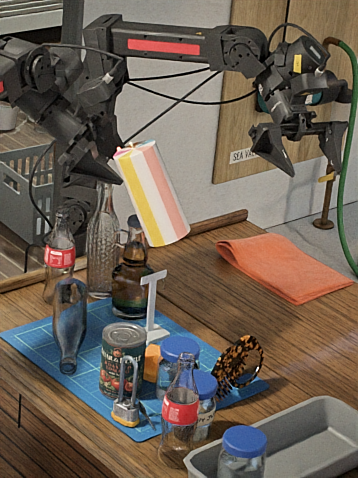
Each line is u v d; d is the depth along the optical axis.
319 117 4.216
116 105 3.661
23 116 4.977
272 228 4.304
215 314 2.275
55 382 2.046
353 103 3.955
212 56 2.151
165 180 1.998
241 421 1.994
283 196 4.287
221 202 4.104
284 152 2.070
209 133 3.945
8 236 4.086
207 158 3.984
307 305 2.332
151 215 2.002
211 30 2.163
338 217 4.086
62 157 1.938
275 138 2.069
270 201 4.255
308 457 1.923
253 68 2.128
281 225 4.330
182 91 3.803
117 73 2.225
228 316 2.273
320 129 2.137
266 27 3.895
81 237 2.376
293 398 2.062
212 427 1.973
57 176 3.691
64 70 1.998
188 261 2.442
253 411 2.020
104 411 1.982
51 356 2.106
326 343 2.220
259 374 2.115
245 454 1.768
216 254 2.477
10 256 3.971
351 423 1.959
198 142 3.931
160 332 2.186
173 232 2.012
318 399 1.976
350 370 2.150
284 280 2.391
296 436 1.964
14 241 4.060
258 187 4.189
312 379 2.116
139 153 1.969
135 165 1.974
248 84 3.943
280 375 2.124
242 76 3.913
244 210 2.610
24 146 4.723
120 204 3.826
